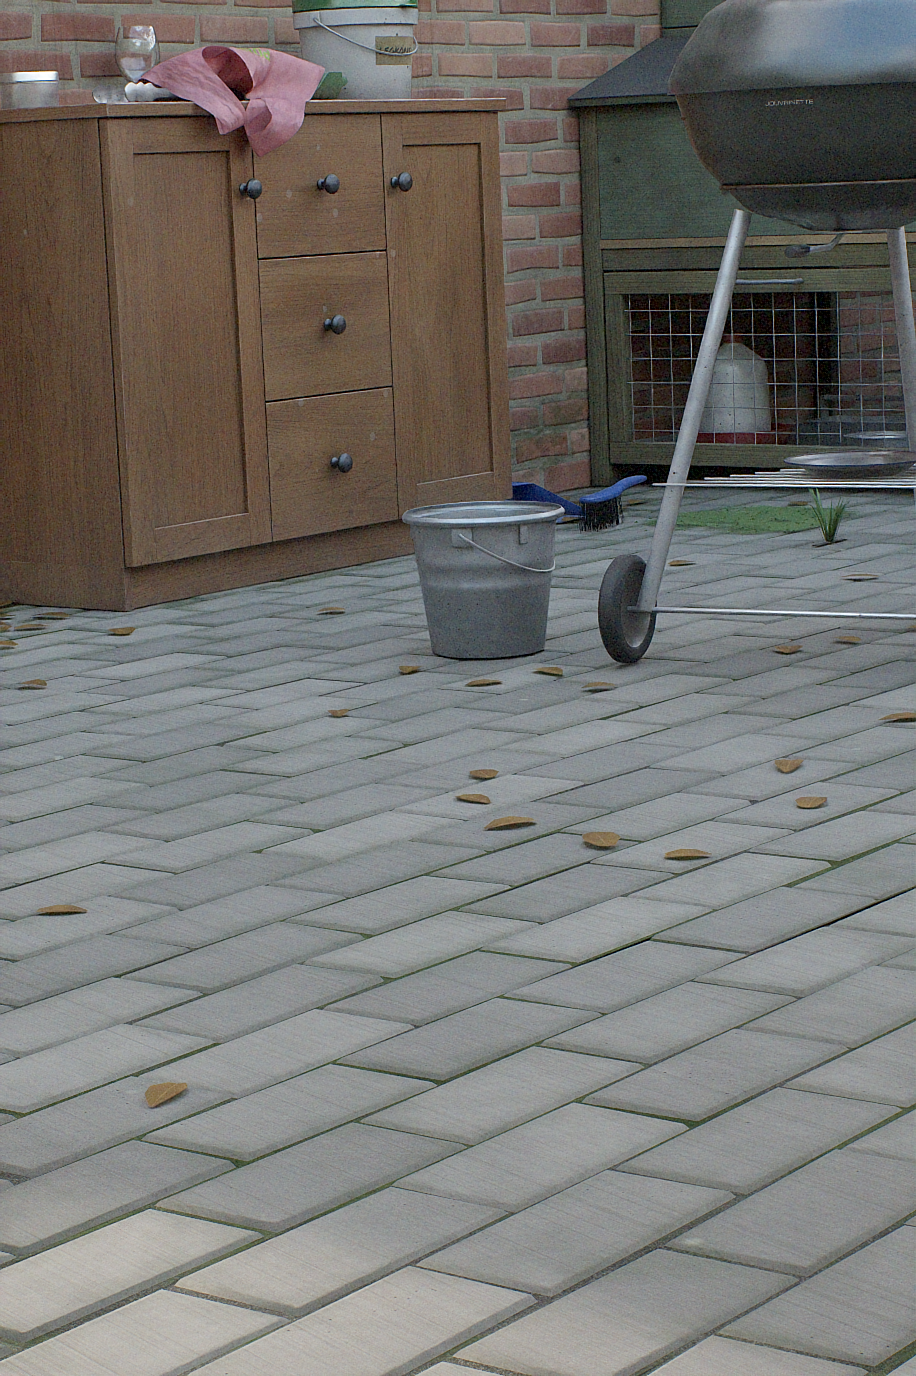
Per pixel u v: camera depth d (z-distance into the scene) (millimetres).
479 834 3230
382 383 5481
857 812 3270
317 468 5355
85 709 4130
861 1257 1947
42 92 5073
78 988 2683
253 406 5213
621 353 6588
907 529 5693
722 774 3515
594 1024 2499
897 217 4110
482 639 4381
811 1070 2365
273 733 3878
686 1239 1998
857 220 4106
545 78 6476
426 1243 2005
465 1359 1815
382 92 5607
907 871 2996
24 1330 1882
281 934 2841
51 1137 2262
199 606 5067
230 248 5153
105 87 5022
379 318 5463
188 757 3744
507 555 4351
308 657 4495
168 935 2857
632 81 6516
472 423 5710
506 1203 2080
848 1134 2197
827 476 4206
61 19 5347
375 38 5579
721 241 6398
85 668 4459
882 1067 2349
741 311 7135
